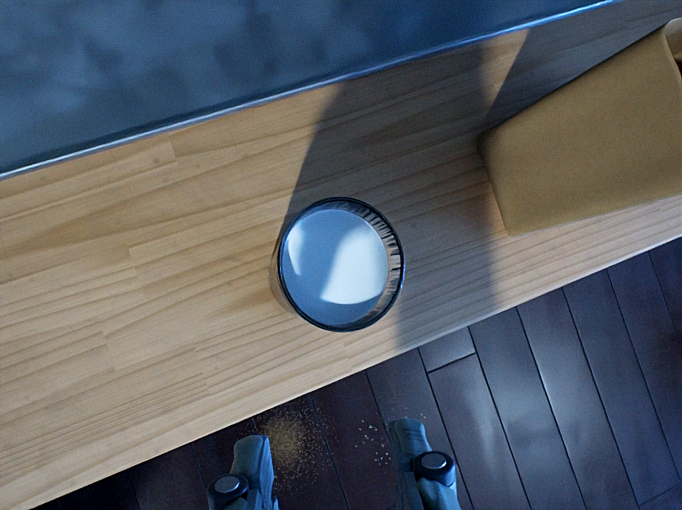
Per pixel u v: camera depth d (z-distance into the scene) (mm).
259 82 532
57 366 478
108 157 501
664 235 616
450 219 564
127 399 487
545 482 1543
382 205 550
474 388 1523
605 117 426
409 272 551
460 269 562
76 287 486
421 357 1499
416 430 266
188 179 514
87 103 498
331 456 1428
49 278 482
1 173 466
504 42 594
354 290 451
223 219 517
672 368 1658
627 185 425
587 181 460
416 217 557
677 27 389
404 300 547
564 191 486
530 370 1562
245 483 245
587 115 440
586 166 456
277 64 537
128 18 511
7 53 487
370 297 454
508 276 572
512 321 1563
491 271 569
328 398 1438
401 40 566
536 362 1568
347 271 451
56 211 488
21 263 478
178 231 508
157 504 1332
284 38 541
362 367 533
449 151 570
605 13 624
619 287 1643
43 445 470
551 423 1562
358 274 453
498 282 570
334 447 1431
